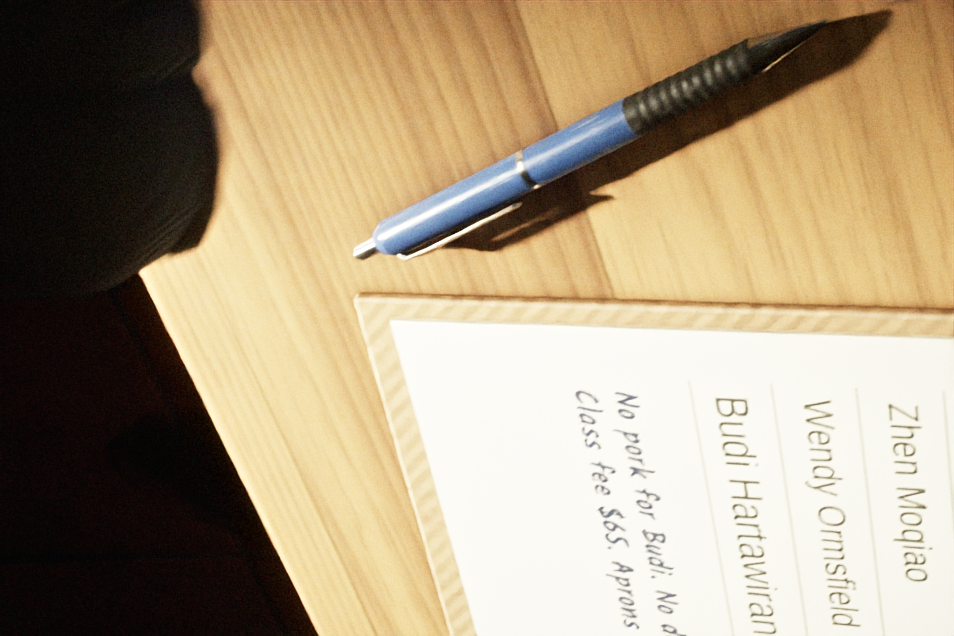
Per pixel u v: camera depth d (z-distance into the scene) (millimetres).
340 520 583
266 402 562
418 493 560
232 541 1810
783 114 450
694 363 497
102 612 1937
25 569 1933
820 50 437
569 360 509
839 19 431
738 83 439
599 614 565
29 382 1761
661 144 466
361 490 572
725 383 498
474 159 486
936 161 446
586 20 451
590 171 477
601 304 498
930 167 447
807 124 450
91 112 84
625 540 543
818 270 474
